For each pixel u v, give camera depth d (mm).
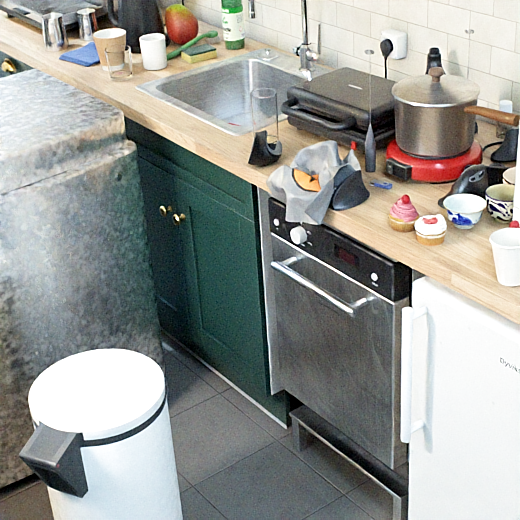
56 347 2715
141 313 2895
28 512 2755
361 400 2474
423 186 2311
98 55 3270
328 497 2738
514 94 2514
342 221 2216
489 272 1964
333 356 2509
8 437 2735
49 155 2524
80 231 2633
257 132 2479
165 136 2757
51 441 2106
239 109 3229
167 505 2325
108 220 2689
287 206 2273
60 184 2540
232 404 3120
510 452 2008
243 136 2632
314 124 2462
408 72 2800
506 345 1907
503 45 2488
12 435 2740
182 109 2819
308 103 2547
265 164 2444
